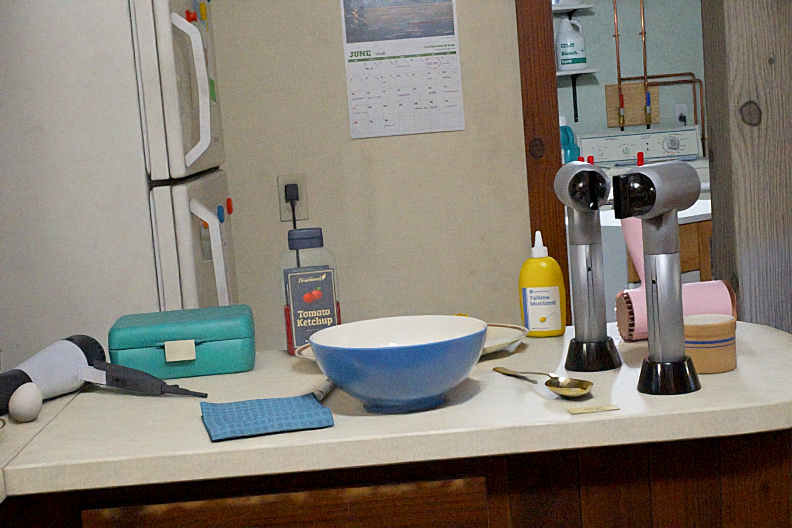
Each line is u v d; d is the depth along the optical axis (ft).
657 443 5.158
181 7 8.229
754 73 7.209
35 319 7.866
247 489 5.142
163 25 7.680
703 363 5.578
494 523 5.181
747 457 5.174
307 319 6.765
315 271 6.747
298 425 5.125
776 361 5.735
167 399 5.962
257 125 10.401
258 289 10.555
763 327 6.558
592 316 5.842
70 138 7.745
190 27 7.756
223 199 9.718
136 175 7.779
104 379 6.145
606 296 13.377
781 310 7.369
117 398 6.075
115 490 5.130
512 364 6.132
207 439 5.136
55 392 6.107
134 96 7.725
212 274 8.696
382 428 5.087
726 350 5.580
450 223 10.529
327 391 5.739
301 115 10.399
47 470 4.970
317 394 5.594
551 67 10.343
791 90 7.225
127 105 7.730
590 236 5.800
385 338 5.799
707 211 13.854
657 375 5.279
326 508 5.090
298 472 5.008
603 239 13.302
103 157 7.762
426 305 10.603
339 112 10.404
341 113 10.405
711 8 7.426
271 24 10.310
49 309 7.861
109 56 7.694
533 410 5.185
